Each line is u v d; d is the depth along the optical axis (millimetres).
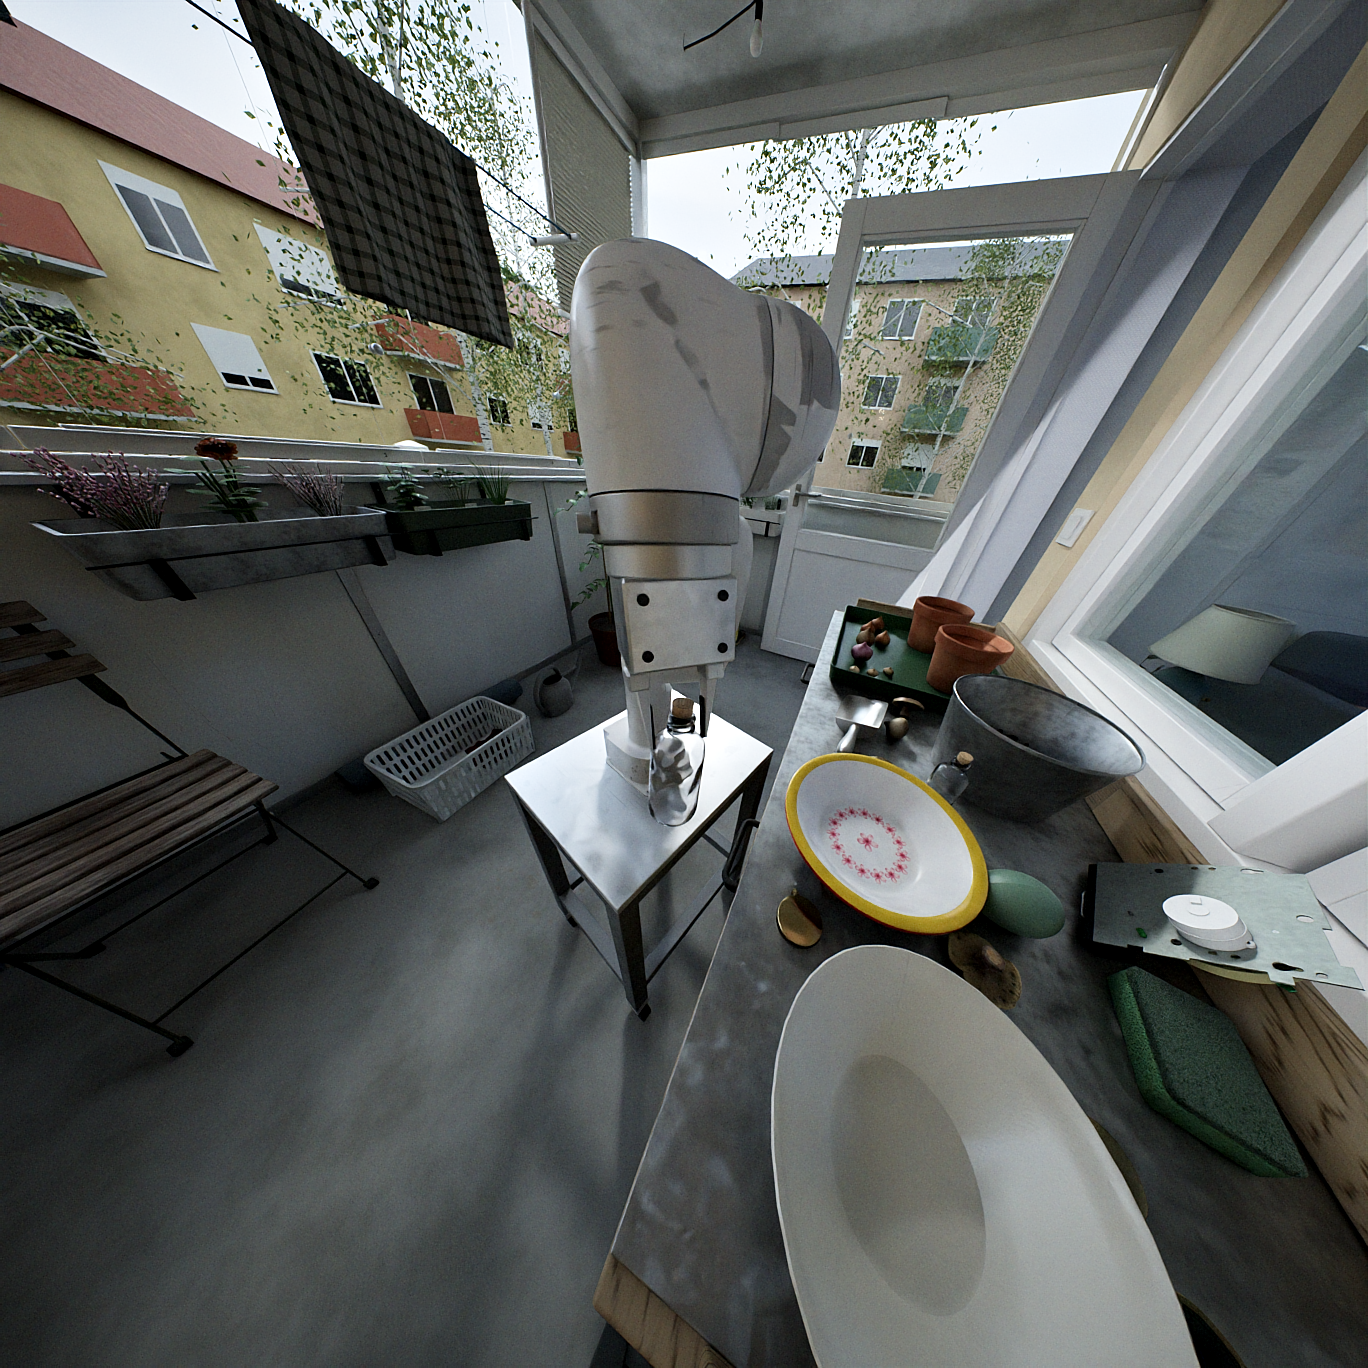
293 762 1151
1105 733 456
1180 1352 148
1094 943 329
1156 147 1056
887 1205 205
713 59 1329
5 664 700
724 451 144
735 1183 209
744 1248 192
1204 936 279
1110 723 456
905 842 410
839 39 1223
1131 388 1440
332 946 885
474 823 1200
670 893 1072
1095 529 804
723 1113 230
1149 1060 259
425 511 1110
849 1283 173
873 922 338
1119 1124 244
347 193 621
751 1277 185
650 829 555
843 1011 256
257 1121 658
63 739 779
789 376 134
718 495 153
